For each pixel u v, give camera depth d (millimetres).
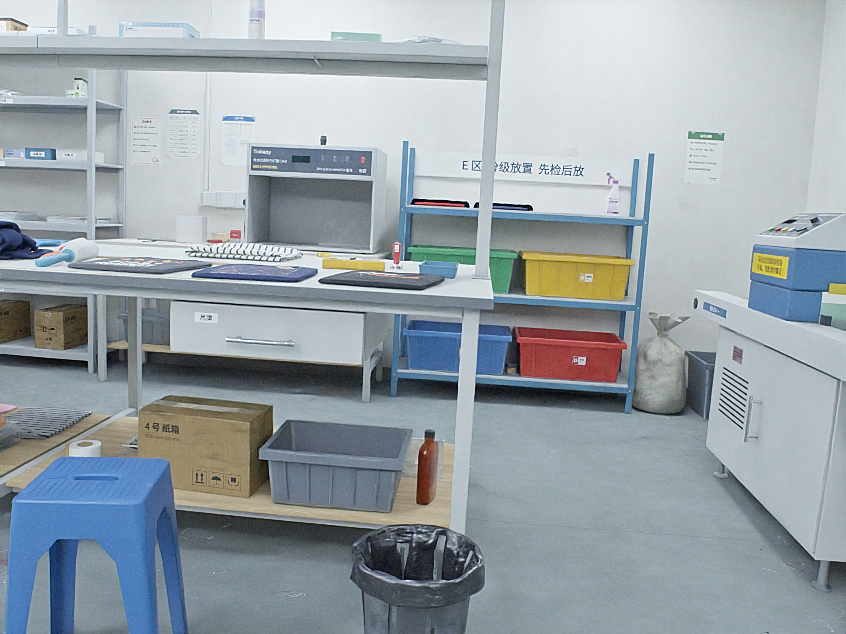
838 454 1944
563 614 1861
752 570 2144
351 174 3768
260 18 2144
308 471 1952
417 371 3971
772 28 3943
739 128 4031
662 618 1859
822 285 2222
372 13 4129
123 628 1684
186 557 2054
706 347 4207
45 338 4168
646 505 2625
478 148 4176
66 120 4373
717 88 4013
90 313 4095
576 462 3067
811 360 2049
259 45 2013
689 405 4117
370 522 1938
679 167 4089
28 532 1317
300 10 4163
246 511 1966
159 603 1804
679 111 4048
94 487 1395
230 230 4124
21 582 1321
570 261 3811
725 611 1903
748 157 4047
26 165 4019
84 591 1833
